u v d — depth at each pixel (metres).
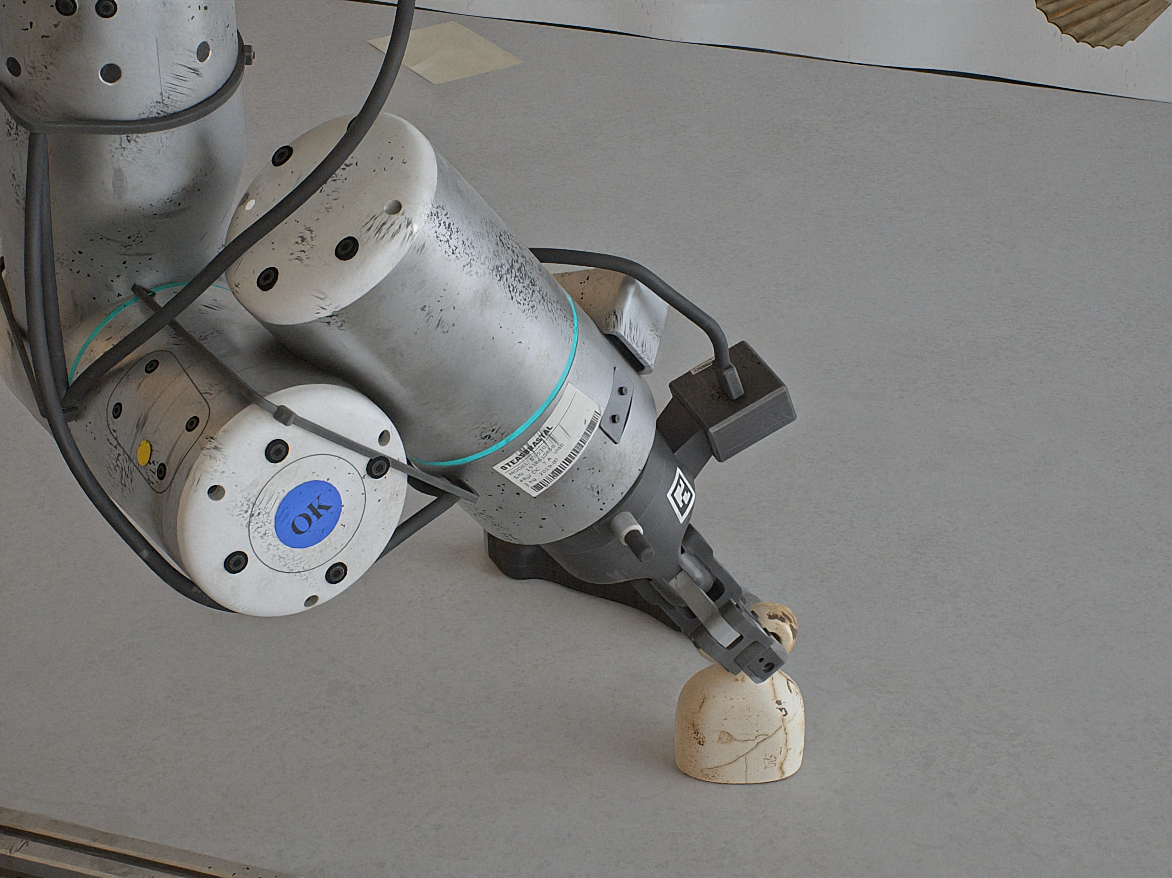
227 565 0.922
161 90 0.928
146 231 0.963
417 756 1.226
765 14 2.052
